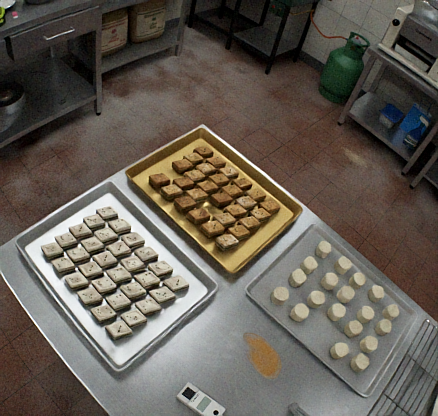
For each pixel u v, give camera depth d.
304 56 3.207
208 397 0.709
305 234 1.014
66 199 1.950
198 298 0.859
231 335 0.821
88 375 0.710
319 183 2.355
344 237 2.140
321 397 0.765
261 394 0.752
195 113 2.528
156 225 0.912
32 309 0.764
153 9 2.506
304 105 2.825
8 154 2.053
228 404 0.728
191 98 2.619
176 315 0.825
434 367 0.842
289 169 2.375
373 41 2.660
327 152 2.547
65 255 0.856
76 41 2.536
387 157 2.664
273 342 0.827
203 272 0.864
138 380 0.726
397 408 0.766
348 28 2.746
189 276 0.887
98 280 0.808
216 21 3.433
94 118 2.342
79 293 0.782
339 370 0.808
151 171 1.051
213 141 1.137
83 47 2.562
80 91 2.210
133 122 2.377
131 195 0.993
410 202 2.430
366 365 0.793
